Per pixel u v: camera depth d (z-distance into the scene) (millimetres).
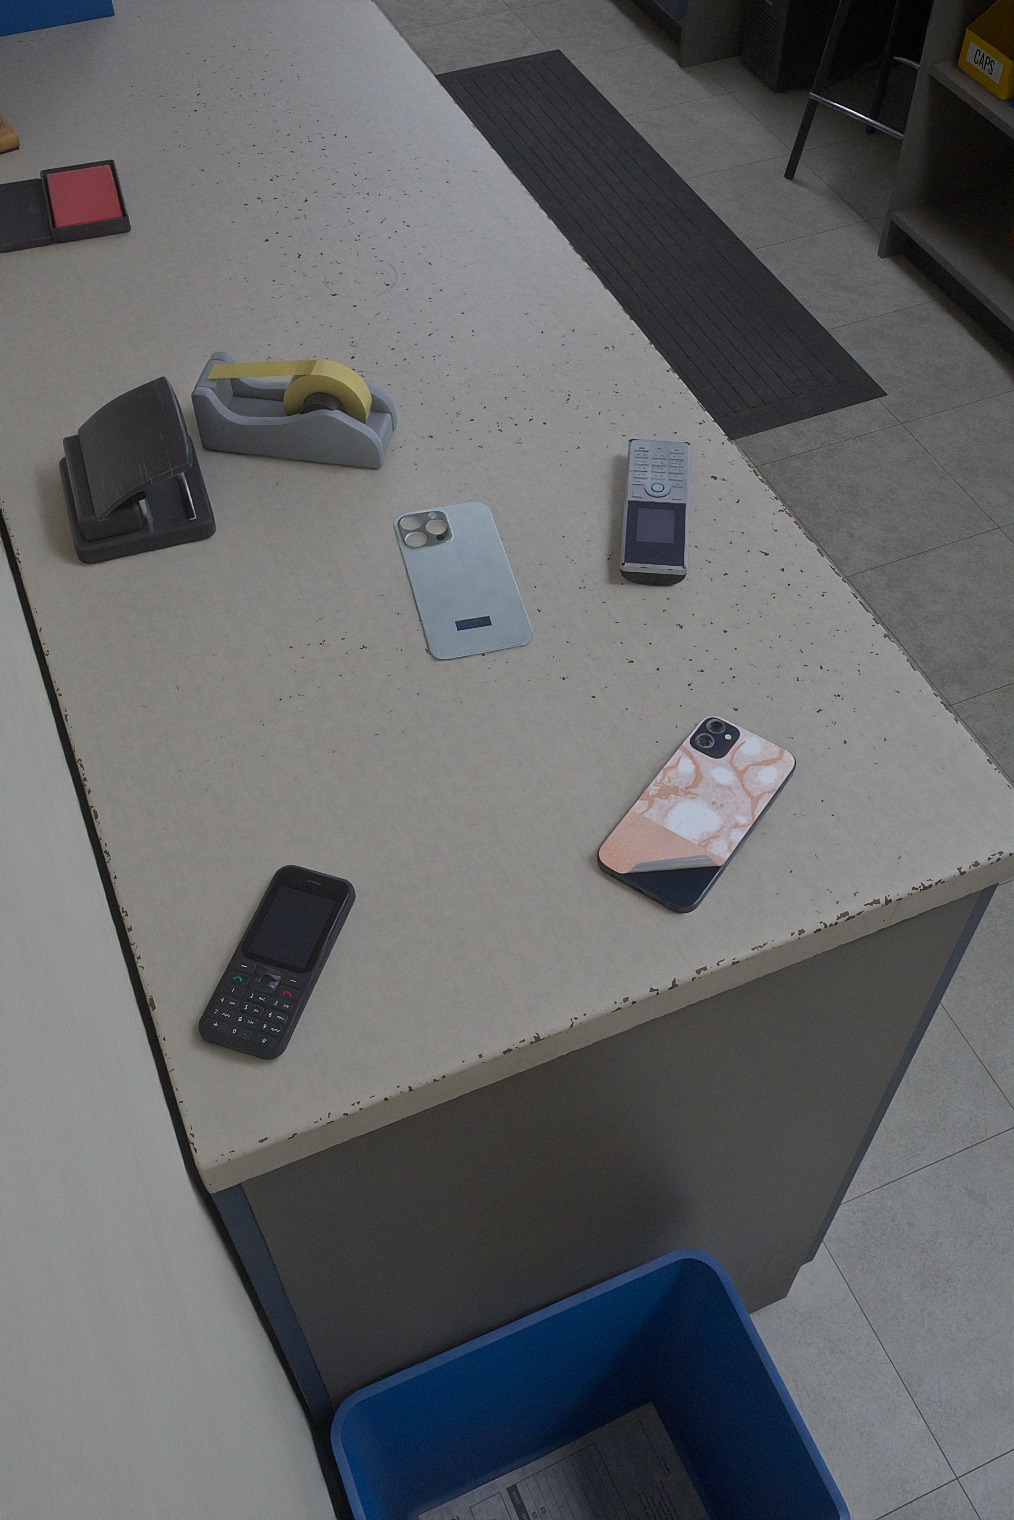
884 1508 1474
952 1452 1507
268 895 850
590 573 1036
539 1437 1482
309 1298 995
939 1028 1818
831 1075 1090
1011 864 893
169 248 1305
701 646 990
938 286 2842
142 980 829
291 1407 1030
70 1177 351
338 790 913
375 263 1288
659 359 1196
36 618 1012
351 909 857
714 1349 1320
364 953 838
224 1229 942
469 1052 797
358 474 1106
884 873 871
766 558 1045
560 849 884
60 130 1441
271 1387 874
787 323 2749
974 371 2672
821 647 989
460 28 3558
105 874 950
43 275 1280
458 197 1357
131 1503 286
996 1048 1800
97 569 1042
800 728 943
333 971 830
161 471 1008
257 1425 668
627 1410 1530
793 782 915
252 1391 709
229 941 844
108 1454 279
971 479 2480
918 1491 1484
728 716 950
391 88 1491
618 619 1007
